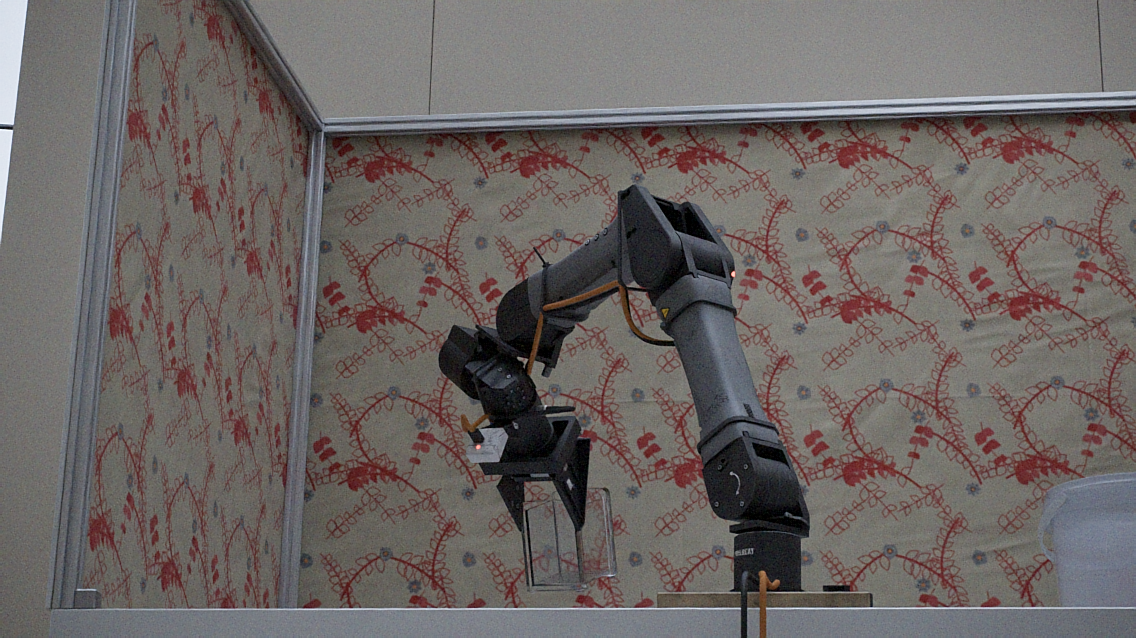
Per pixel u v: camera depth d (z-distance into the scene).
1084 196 2.610
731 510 1.895
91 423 1.905
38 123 2.930
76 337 1.929
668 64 2.839
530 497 2.587
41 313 2.840
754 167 2.680
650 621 1.778
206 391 2.305
